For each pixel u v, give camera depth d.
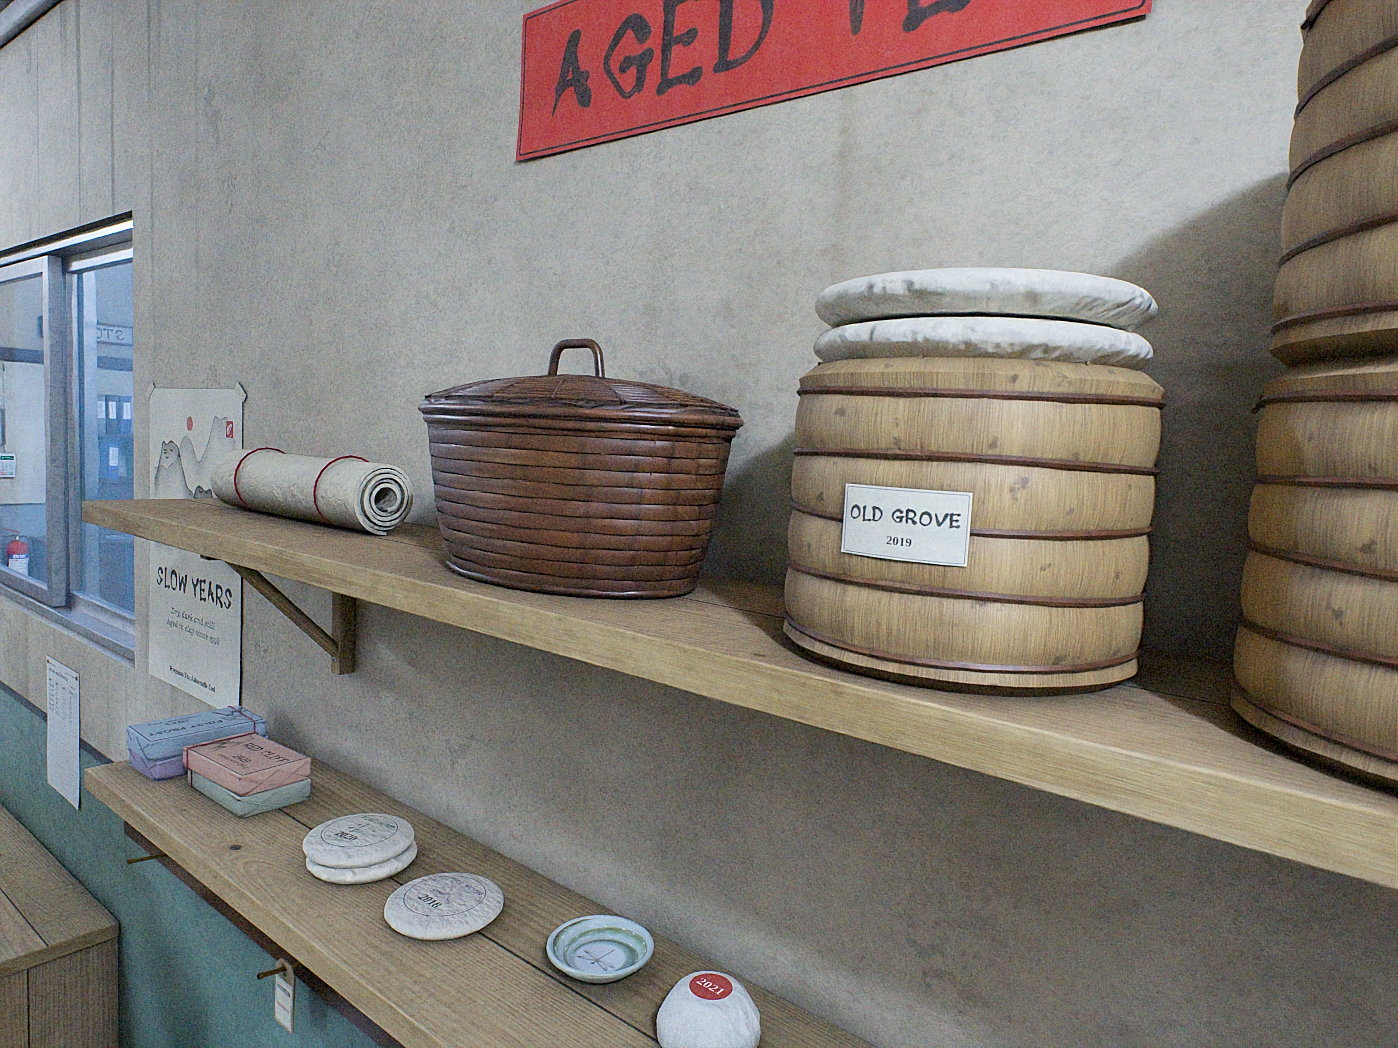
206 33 1.405
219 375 1.423
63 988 1.733
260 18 1.295
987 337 0.436
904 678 0.458
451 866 0.981
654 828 0.869
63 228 1.848
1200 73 0.555
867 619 0.463
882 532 0.454
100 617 1.980
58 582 2.079
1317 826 0.336
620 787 0.896
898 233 0.685
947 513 0.437
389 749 1.156
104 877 1.839
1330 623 0.357
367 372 1.155
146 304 1.594
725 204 0.787
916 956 0.699
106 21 1.660
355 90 1.147
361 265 1.154
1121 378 0.440
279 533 0.935
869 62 0.693
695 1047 0.678
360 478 0.936
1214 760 0.370
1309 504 0.368
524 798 0.990
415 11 1.061
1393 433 0.335
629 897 0.894
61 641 1.956
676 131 0.818
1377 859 0.325
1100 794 0.384
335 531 0.976
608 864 0.911
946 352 0.450
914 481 0.445
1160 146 0.570
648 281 0.847
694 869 0.839
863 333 0.471
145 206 1.580
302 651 1.289
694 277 0.812
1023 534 0.433
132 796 1.117
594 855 0.923
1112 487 0.443
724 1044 0.678
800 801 0.761
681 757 0.844
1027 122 0.622
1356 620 0.346
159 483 1.584
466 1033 0.713
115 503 1.145
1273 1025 0.550
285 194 1.270
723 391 0.796
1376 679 0.340
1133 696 0.464
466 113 1.008
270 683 1.354
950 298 0.443
